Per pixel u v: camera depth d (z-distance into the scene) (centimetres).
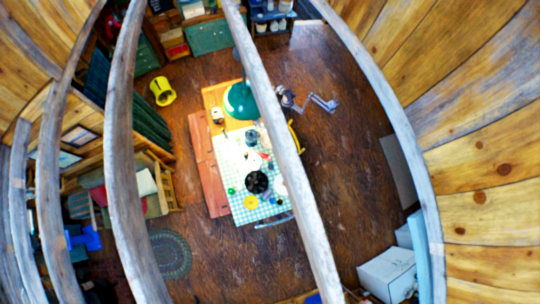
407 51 50.4
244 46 62.5
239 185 193.8
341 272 247.6
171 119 293.2
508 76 16.0
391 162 297.1
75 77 180.6
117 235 43.4
